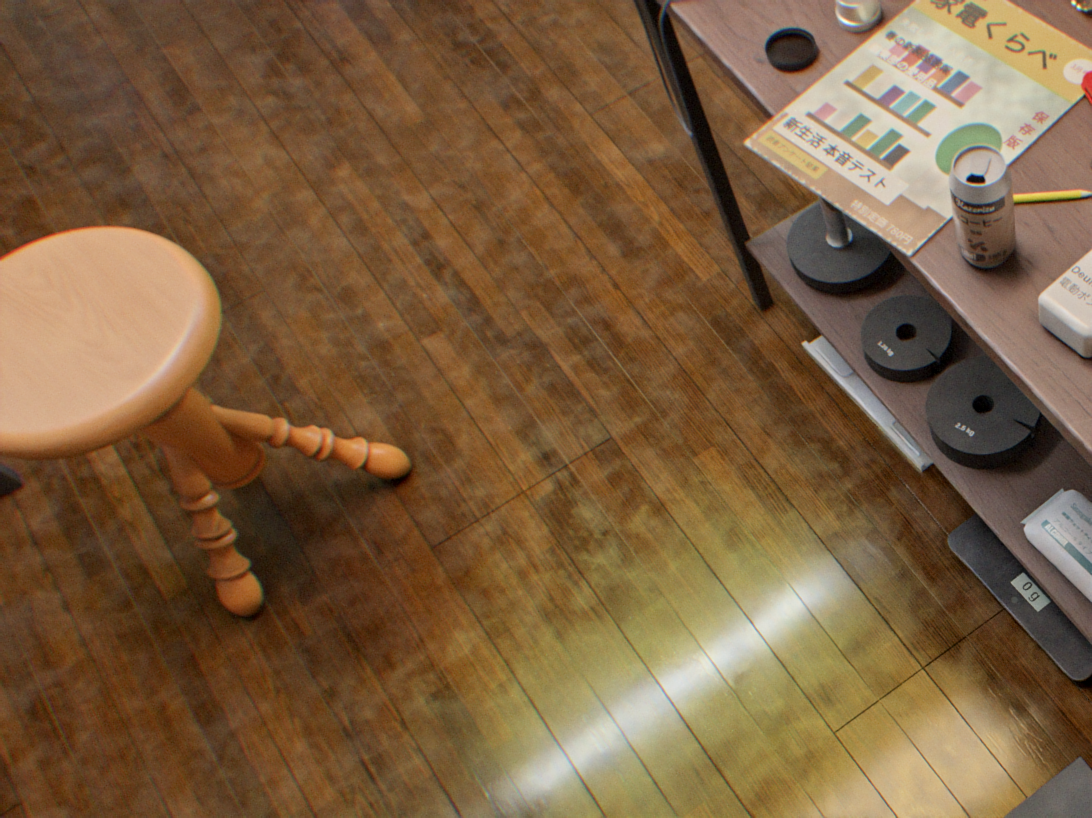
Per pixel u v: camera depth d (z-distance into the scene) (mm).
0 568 1731
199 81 2128
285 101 2106
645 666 1660
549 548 1737
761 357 1873
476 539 1744
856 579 1713
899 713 1629
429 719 1631
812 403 1837
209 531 1592
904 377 1648
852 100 1123
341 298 1927
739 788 1587
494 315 1911
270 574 1724
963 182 950
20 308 1367
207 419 1529
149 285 1379
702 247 1965
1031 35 1156
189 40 2171
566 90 2112
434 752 1611
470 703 1640
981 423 1581
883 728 1620
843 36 1163
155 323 1357
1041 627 1654
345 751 1613
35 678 1661
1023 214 1069
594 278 1940
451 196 2013
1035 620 1658
